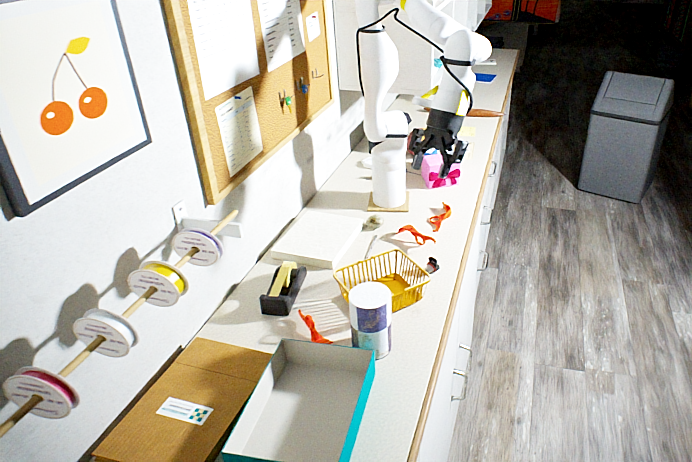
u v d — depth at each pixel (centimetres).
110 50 77.3
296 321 112.9
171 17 89.9
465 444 172.5
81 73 72.8
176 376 96.3
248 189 124.1
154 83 89.6
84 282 79.7
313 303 118.0
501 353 208.6
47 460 77.9
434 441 114.7
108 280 84.5
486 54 115.0
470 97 113.5
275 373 97.3
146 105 88.3
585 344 212.5
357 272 127.9
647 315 227.4
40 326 72.8
